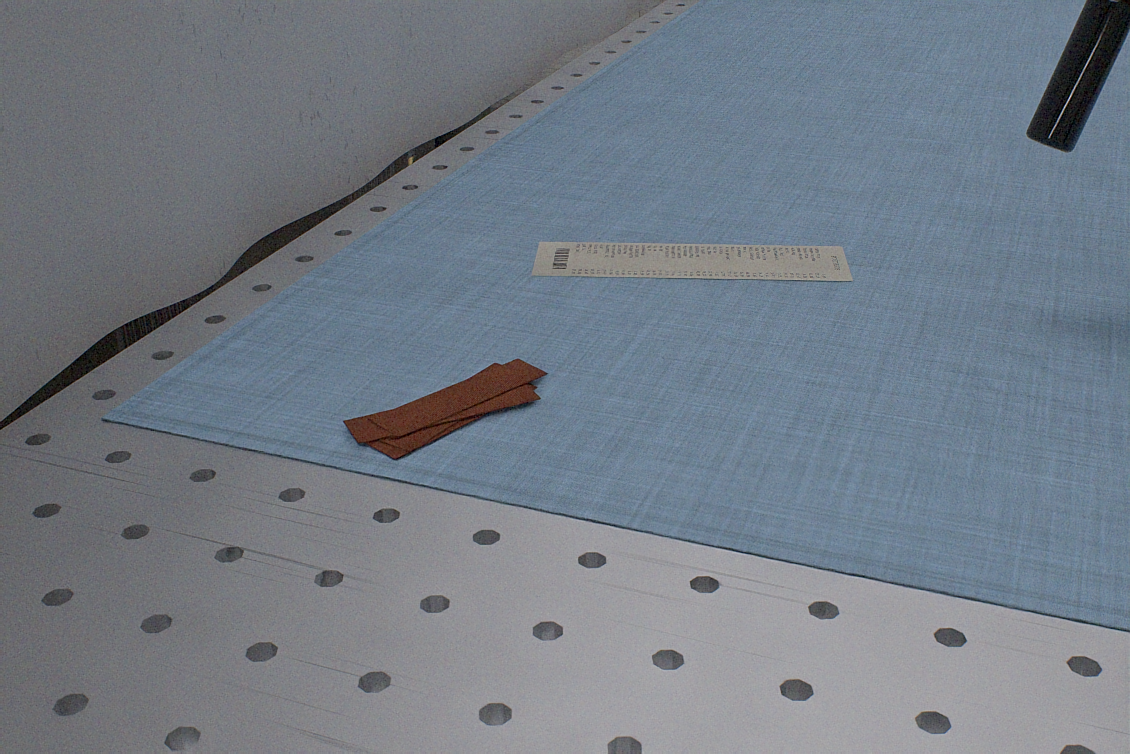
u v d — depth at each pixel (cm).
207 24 79.6
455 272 84.2
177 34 75.9
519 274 83.8
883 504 59.2
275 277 84.2
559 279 83.0
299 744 46.1
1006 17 150.4
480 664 49.9
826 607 53.3
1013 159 103.6
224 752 45.8
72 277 72.8
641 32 147.0
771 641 50.9
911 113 115.5
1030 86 123.2
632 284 82.1
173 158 77.6
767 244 87.9
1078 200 94.9
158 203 77.6
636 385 69.9
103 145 73.4
